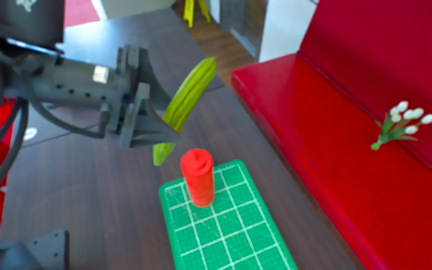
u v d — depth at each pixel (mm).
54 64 225
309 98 1180
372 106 1080
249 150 585
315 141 1006
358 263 940
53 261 426
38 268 326
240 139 606
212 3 2930
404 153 965
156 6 2996
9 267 306
